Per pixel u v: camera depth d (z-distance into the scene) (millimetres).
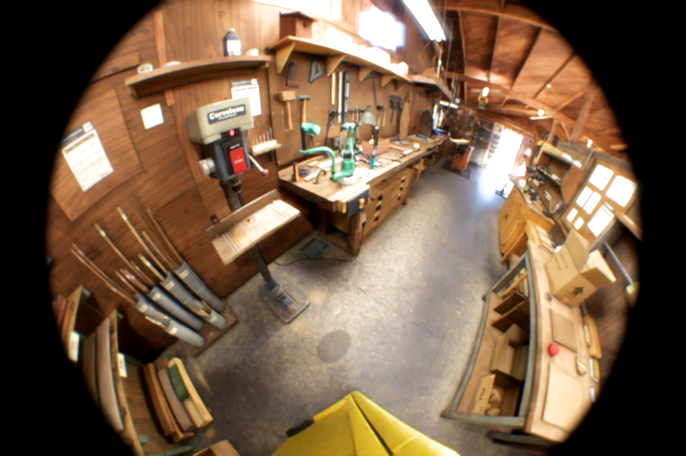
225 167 545
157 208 650
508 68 1434
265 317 1355
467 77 2470
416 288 1618
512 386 591
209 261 1142
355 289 1615
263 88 818
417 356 1136
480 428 563
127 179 421
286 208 916
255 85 760
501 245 1888
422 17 602
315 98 1158
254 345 1156
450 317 1365
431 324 1335
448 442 556
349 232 1720
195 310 919
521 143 3853
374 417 281
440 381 950
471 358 963
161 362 711
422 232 2221
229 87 648
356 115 1648
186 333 855
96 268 331
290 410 814
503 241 1875
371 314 1433
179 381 658
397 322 1372
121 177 386
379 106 1776
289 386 954
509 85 1918
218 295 1334
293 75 885
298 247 1970
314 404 869
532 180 2725
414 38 1474
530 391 290
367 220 1786
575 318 389
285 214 878
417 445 104
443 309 1433
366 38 1043
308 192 1168
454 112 4677
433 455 74
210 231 698
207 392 764
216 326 1117
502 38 854
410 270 1778
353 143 1201
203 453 305
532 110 2026
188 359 912
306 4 540
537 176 1552
